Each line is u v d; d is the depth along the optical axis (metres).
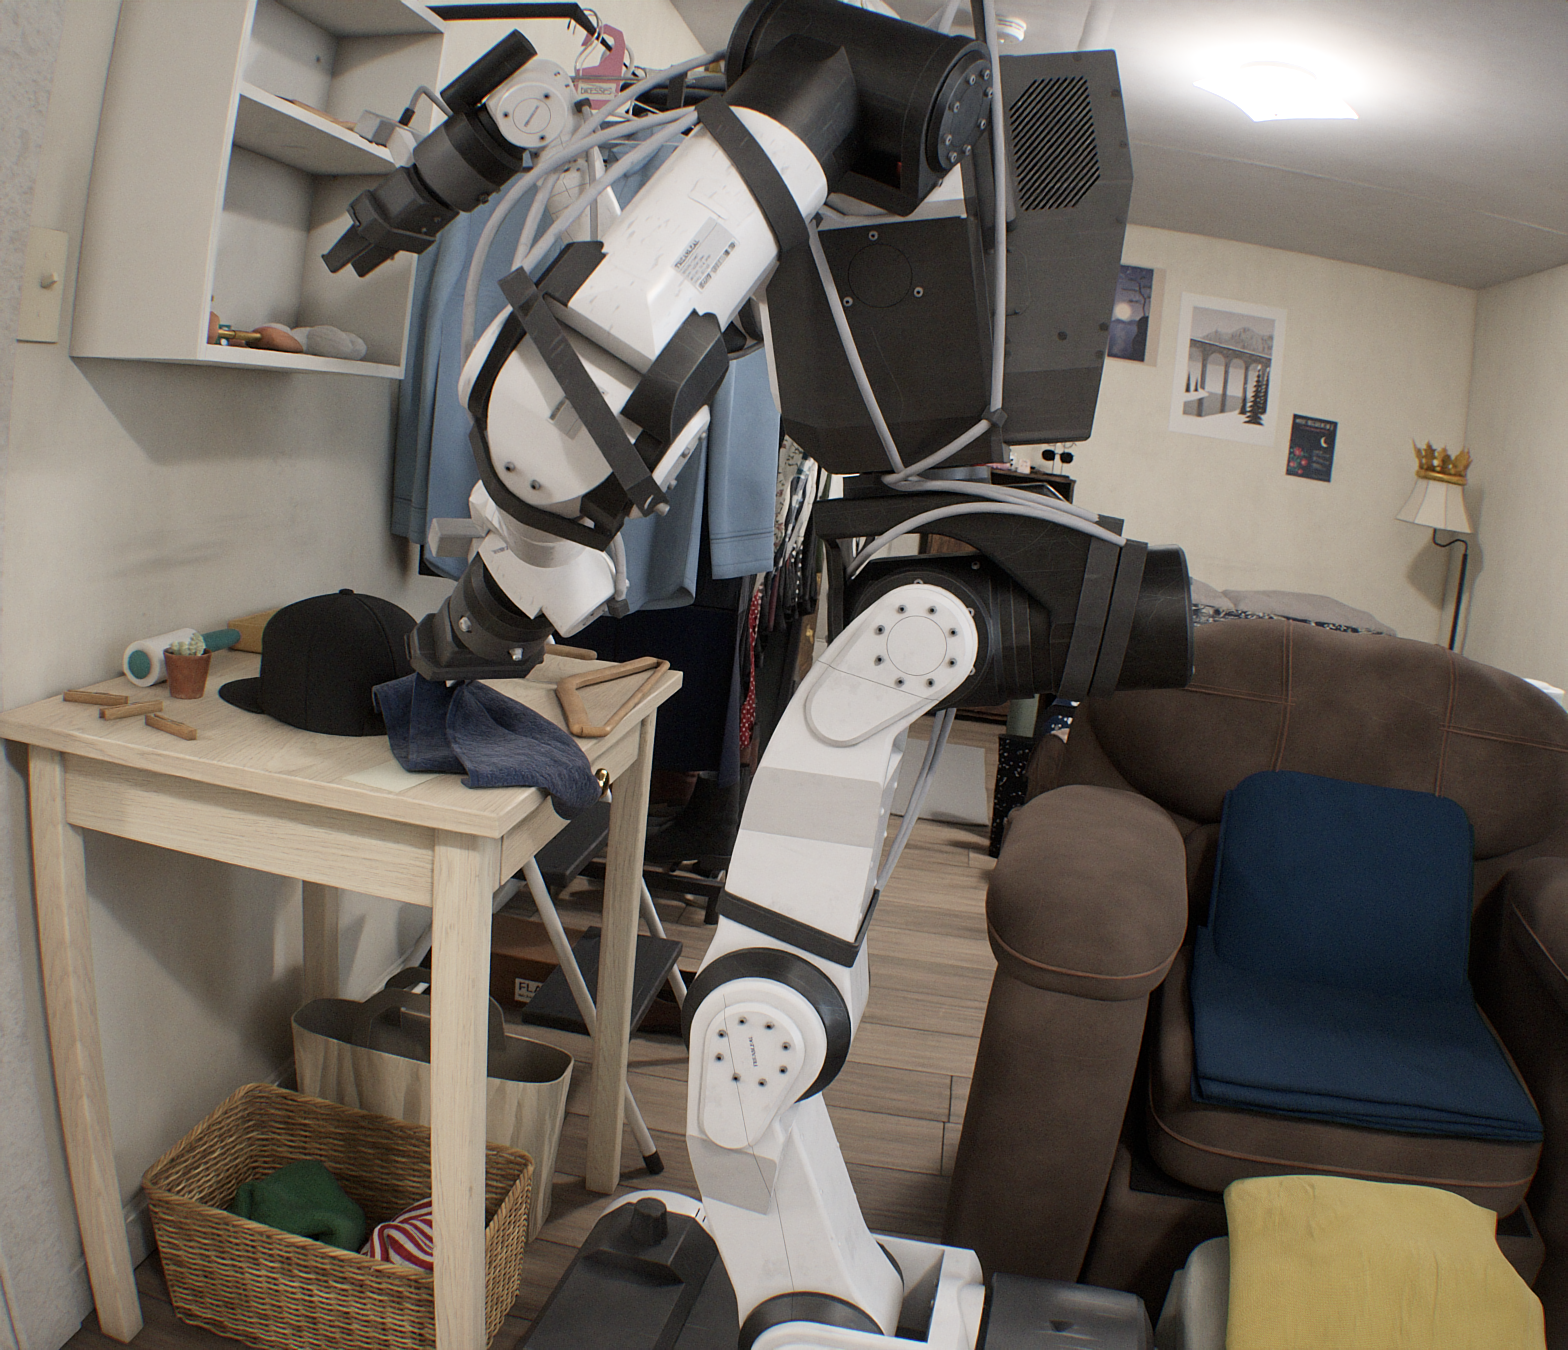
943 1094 2.203
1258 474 5.521
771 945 1.042
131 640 1.353
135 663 1.268
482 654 1.039
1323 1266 1.023
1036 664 0.964
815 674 0.969
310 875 1.098
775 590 3.166
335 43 1.538
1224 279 5.399
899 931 2.981
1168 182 4.486
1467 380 5.287
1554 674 4.198
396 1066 1.594
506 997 2.360
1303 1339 0.963
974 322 0.874
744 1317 1.108
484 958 1.100
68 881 1.146
